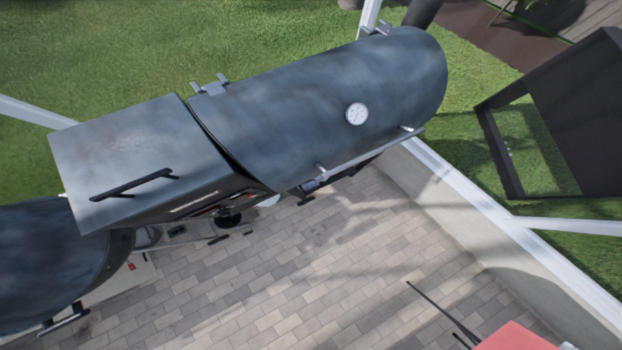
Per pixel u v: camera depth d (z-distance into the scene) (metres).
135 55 1.847
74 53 1.870
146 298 1.086
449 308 1.066
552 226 0.643
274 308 1.067
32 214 0.474
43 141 1.478
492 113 1.575
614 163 0.838
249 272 1.136
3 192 1.306
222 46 1.900
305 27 2.024
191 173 0.294
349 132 0.372
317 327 1.033
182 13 2.126
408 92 0.373
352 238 1.210
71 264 0.466
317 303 1.076
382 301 1.079
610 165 0.849
